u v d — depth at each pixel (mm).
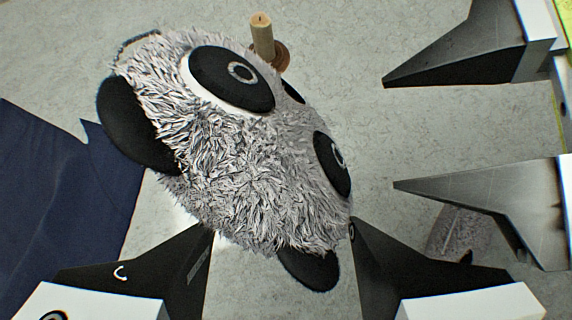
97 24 444
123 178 387
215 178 92
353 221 124
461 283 75
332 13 429
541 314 60
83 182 385
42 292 65
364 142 389
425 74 121
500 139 384
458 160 381
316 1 435
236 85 99
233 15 434
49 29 450
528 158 378
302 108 127
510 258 351
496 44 99
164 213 379
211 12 436
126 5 448
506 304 63
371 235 109
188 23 434
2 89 430
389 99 400
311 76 409
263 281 359
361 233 111
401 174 380
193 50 102
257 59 127
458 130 389
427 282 76
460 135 387
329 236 114
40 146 401
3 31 457
